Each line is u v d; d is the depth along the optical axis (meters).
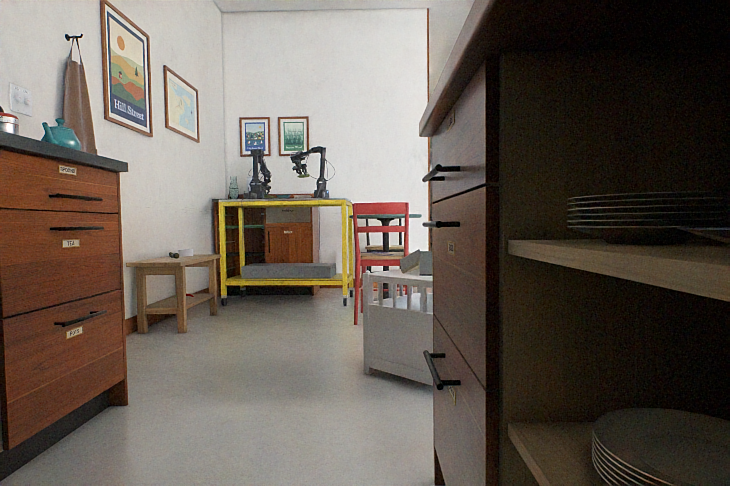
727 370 0.578
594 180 0.569
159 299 3.150
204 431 1.432
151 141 3.062
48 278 1.259
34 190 1.211
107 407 1.629
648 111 0.564
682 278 0.250
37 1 2.028
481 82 0.596
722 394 0.579
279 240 4.152
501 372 0.588
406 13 4.508
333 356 2.231
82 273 1.407
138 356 2.272
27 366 1.179
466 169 0.697
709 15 0.471
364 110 4.556
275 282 3.634
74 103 2.210
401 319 1.821
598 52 0.561
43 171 1.245
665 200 0.384
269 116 4.569
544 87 0.564
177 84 3.459
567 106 0.565
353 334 2.673
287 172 4.593
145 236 2.966
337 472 1.185
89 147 2.332
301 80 4.549
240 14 4.526
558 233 0.572
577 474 0.460
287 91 4.556
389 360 1.876
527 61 0.563
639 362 0.578
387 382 1.855
